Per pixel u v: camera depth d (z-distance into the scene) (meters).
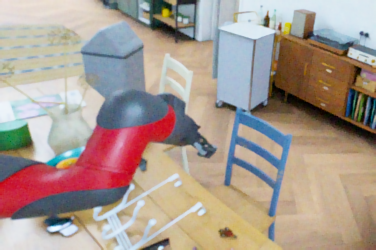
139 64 2.517
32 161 0.398
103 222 0.871
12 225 0.836
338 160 2.652
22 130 1.067
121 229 0.847
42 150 1.083
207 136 2.510
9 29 3.549
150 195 1.002
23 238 0.808
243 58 2.755
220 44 2.787
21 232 0.821
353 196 2.256
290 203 2.044
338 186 2.330
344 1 3.281
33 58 2.998
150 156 1.182
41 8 4.493
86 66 2.213
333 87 2.994
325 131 3.057
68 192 0.377
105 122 0.414
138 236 0.854
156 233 0.857
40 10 4.399
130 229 0.868
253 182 2.148
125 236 0.834
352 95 3.051
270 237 1.457
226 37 2.745
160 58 3.725
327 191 2.249
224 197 1.425
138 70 2.511
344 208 2.116
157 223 0.909
